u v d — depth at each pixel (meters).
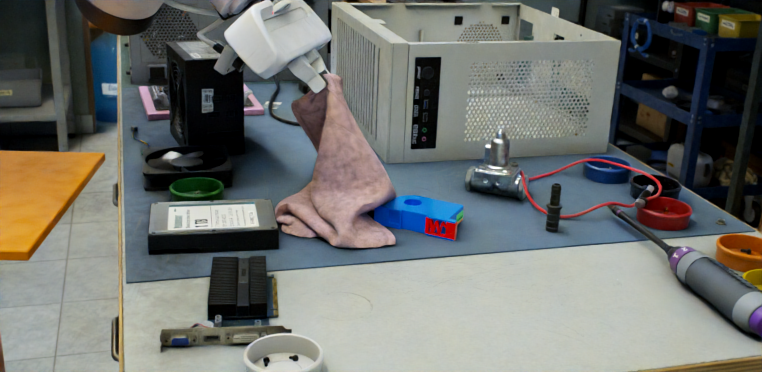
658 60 3.796
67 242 2.918
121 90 1.706
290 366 0.792
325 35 1.145
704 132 3.710
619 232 1.123
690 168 3.083
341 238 1.031
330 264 1.001
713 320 0.914
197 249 1.014
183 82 1.302
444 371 0.802
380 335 0.858
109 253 2.851
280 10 1.069
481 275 0.994
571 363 0.823
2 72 3.645
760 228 2.754
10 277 2.664
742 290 0.893
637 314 0.920
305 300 0.921
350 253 1.031
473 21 1.713
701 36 2.964
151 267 0.976
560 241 1.088
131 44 1.716
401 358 0.820
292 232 1.066
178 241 1.006
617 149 1.460
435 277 0.984
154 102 1.556
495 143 1.202
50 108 3.527
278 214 1.097
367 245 1.042
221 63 1.098
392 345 0.841
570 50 1.359
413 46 1.288
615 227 1.138
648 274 1.013
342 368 0.800
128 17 1.046
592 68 1.380
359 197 1.084
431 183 1.269
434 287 0.961
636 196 1.235
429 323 0.885
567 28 1.537
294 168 1.307
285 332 0.835
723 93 3.446
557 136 1.406
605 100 1.406
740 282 0.904
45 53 3.893
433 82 1.315
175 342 0.816
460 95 1.336
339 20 1.577
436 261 1.024
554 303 0.936
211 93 1.308
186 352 0.815
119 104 1.615
